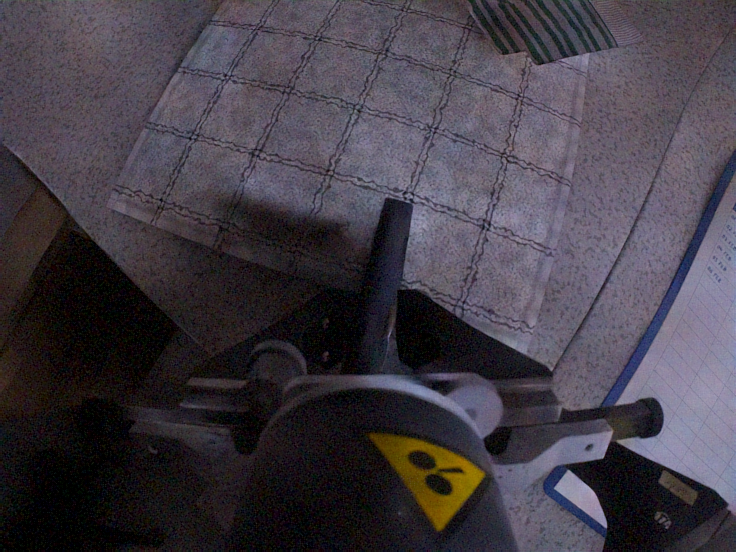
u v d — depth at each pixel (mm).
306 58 254
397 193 242
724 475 218
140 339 934
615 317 237
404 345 170
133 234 244
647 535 103
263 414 97
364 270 236
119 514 1065
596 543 218
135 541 971
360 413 73
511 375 113
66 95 260
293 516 52
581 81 254
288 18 260
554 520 221
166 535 1059
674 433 223
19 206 434
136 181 244
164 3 270
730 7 270
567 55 253
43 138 255
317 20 259
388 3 261
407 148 246
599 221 244
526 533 220
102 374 841
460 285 235
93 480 970
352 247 238
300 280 240
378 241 168
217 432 99
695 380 227
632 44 264
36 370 595
